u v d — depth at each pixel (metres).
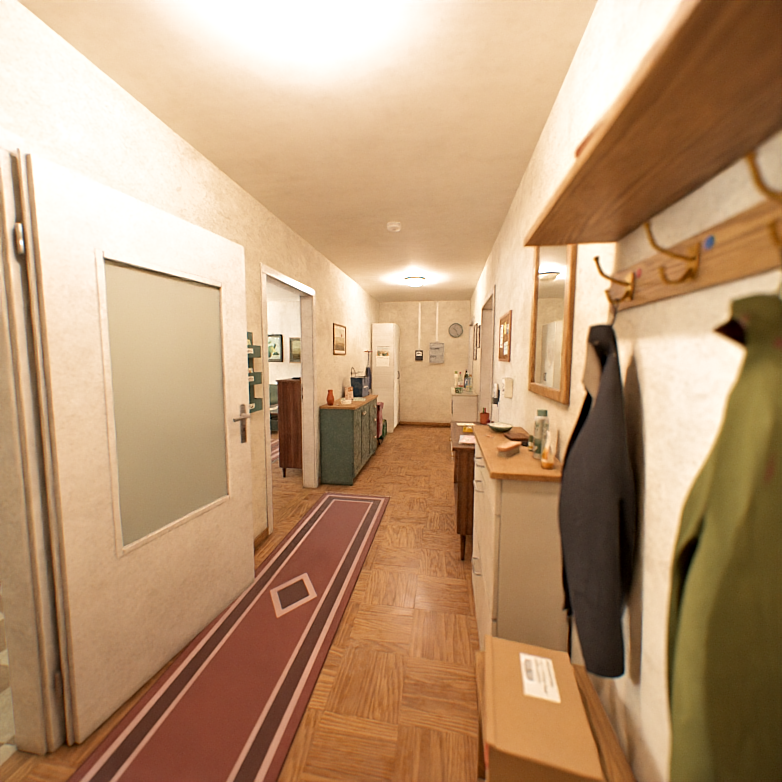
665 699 0.687
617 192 0.636
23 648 1.165
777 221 0.401
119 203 1.289
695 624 0.468
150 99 1.479
